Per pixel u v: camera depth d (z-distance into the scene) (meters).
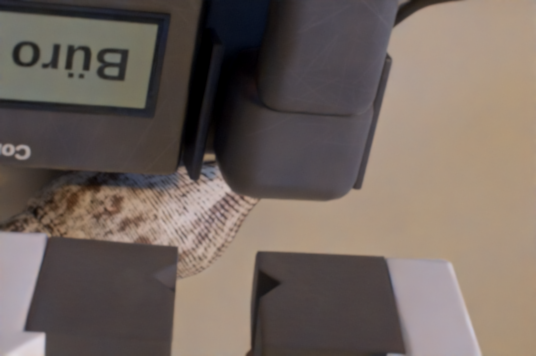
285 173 0.475
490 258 0.661
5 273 0.099
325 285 0.101
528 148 0.613
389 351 0.093
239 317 0.661
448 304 0.100
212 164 0.575
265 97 0.457
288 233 0.626
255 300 0.104
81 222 0.544
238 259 0.633
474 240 0.650
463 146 0.606
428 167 0.612
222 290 0.646
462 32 0.561
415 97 0.581
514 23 0.562
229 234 0.574
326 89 0.455
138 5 0.462
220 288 0.645
